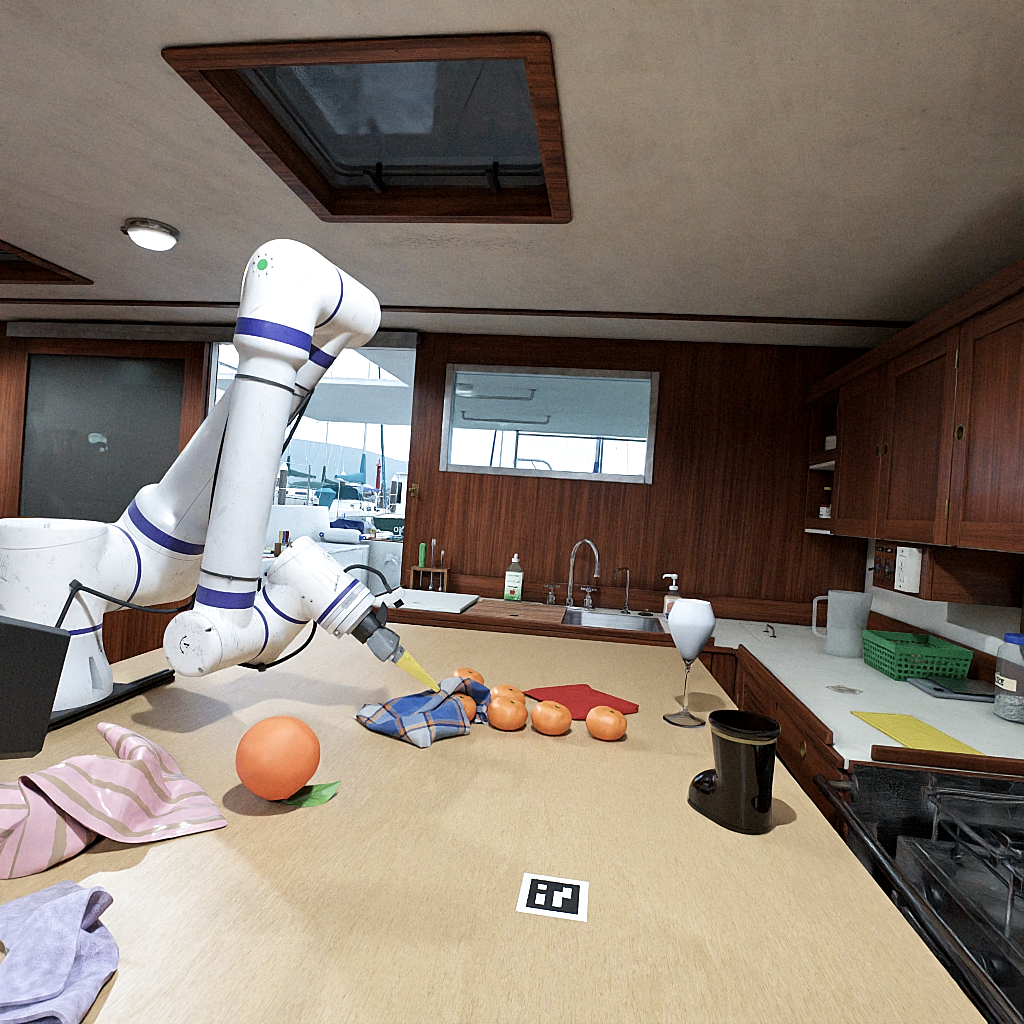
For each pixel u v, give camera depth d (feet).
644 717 4.100
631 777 3.148
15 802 2.295
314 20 3.344
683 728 3.934
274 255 3.129
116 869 2.094
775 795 3.042
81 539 3.347
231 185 5.274
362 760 3.129
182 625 3.168
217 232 6.283
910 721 4.530
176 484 3.772
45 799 2.107
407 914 1.983
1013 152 4.040
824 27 3.145
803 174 4.513
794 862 2.442
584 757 3.365
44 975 1.529
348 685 4.348
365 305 3.721
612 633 6.980
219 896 1.999
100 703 3.535
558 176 4.718
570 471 9.262
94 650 3.463
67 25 3.471
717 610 8.828
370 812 2.616
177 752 3.057
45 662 0.463
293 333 3.196
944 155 4.141
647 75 3.605
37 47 3.666
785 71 3.484
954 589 5.429
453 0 3.150
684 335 8.786
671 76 3.598
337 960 1.760
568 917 2.022
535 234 5.857
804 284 6.595
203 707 3.706
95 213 5.992
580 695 4.399
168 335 9.885
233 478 3.202
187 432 9.889
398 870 2.218
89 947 1.625
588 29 3.284
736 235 5.576
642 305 7.648
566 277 6.898
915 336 5.580
